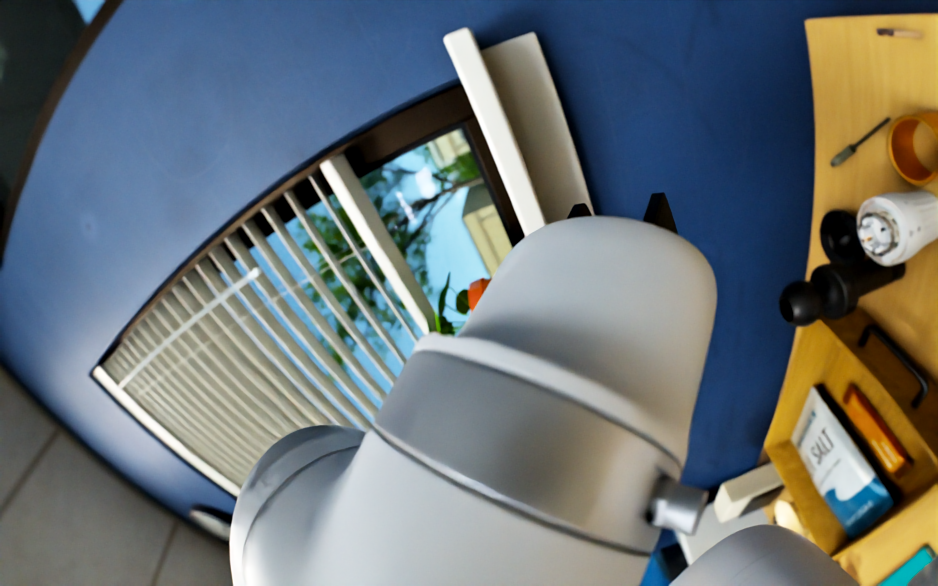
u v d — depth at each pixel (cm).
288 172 32.3
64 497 50.3
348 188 36.7
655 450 5.9
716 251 43.2
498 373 5.9
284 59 24.2
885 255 16.6
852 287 19.9
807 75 27.3
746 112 31.3
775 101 30.0
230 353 50.2
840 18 14.0
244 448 68.8
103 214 27.9
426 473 5.3
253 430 66.3
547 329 7.4
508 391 5.7
